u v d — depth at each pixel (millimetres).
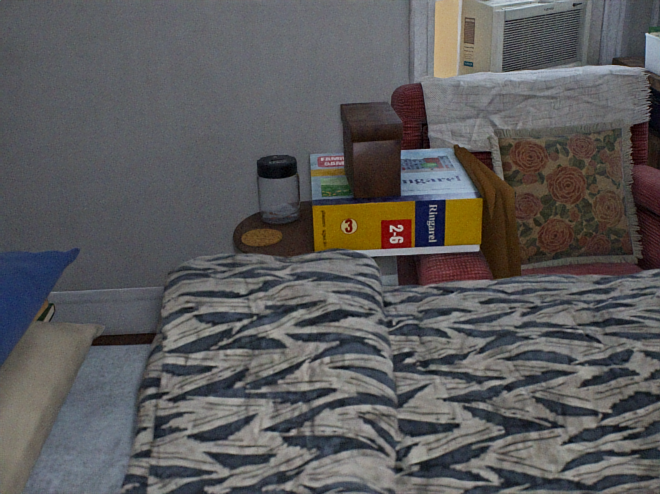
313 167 1860
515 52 2488
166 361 965
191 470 863
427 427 940
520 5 2468
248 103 2300
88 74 2248
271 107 2307
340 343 956
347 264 1108
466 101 2075
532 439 930
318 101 2305
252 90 2285
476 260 1676
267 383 933
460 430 933
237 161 2370
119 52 2226
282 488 837
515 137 2079
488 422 937
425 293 1168
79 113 2292
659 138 2446
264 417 906
